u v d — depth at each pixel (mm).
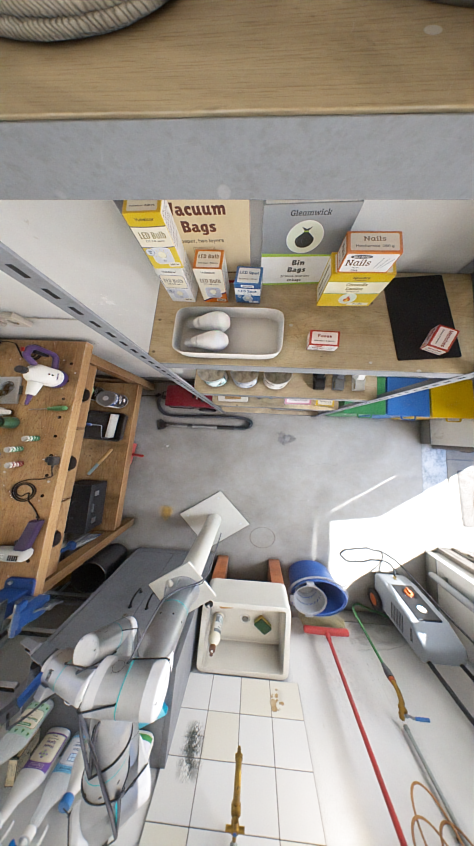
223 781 802
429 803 779
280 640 1284
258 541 1727
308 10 120
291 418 1872
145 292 700
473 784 828
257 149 124
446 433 1569
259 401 1376
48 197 156
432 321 526
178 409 1924
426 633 1196
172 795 766
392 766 863
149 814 726
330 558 1688
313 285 559
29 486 994
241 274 493
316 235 422
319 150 123
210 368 566
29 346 927
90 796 521
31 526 929
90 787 525
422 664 1263
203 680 1122
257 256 535
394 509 1725
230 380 966
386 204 401
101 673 591
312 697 1077
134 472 1852
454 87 107
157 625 736
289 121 112
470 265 524
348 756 884
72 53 122
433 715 1031
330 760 871
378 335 530
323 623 1430
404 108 107
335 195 146
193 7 124
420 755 882
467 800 790
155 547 1750
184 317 546
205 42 119
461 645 1154
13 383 1067
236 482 1806
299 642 1360
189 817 724
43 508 976
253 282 489
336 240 433
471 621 1300
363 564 1672
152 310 805
